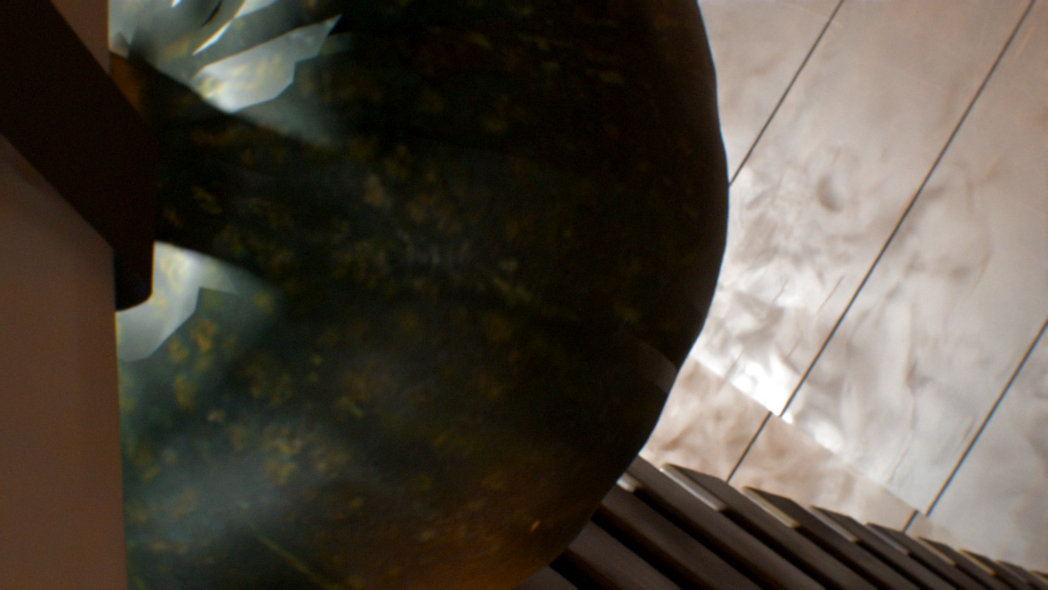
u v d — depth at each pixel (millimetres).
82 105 79
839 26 1249
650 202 123
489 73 116
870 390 1190
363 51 115
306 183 115
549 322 119
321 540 121
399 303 115
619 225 121
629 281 123
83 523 80
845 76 1240
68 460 79
